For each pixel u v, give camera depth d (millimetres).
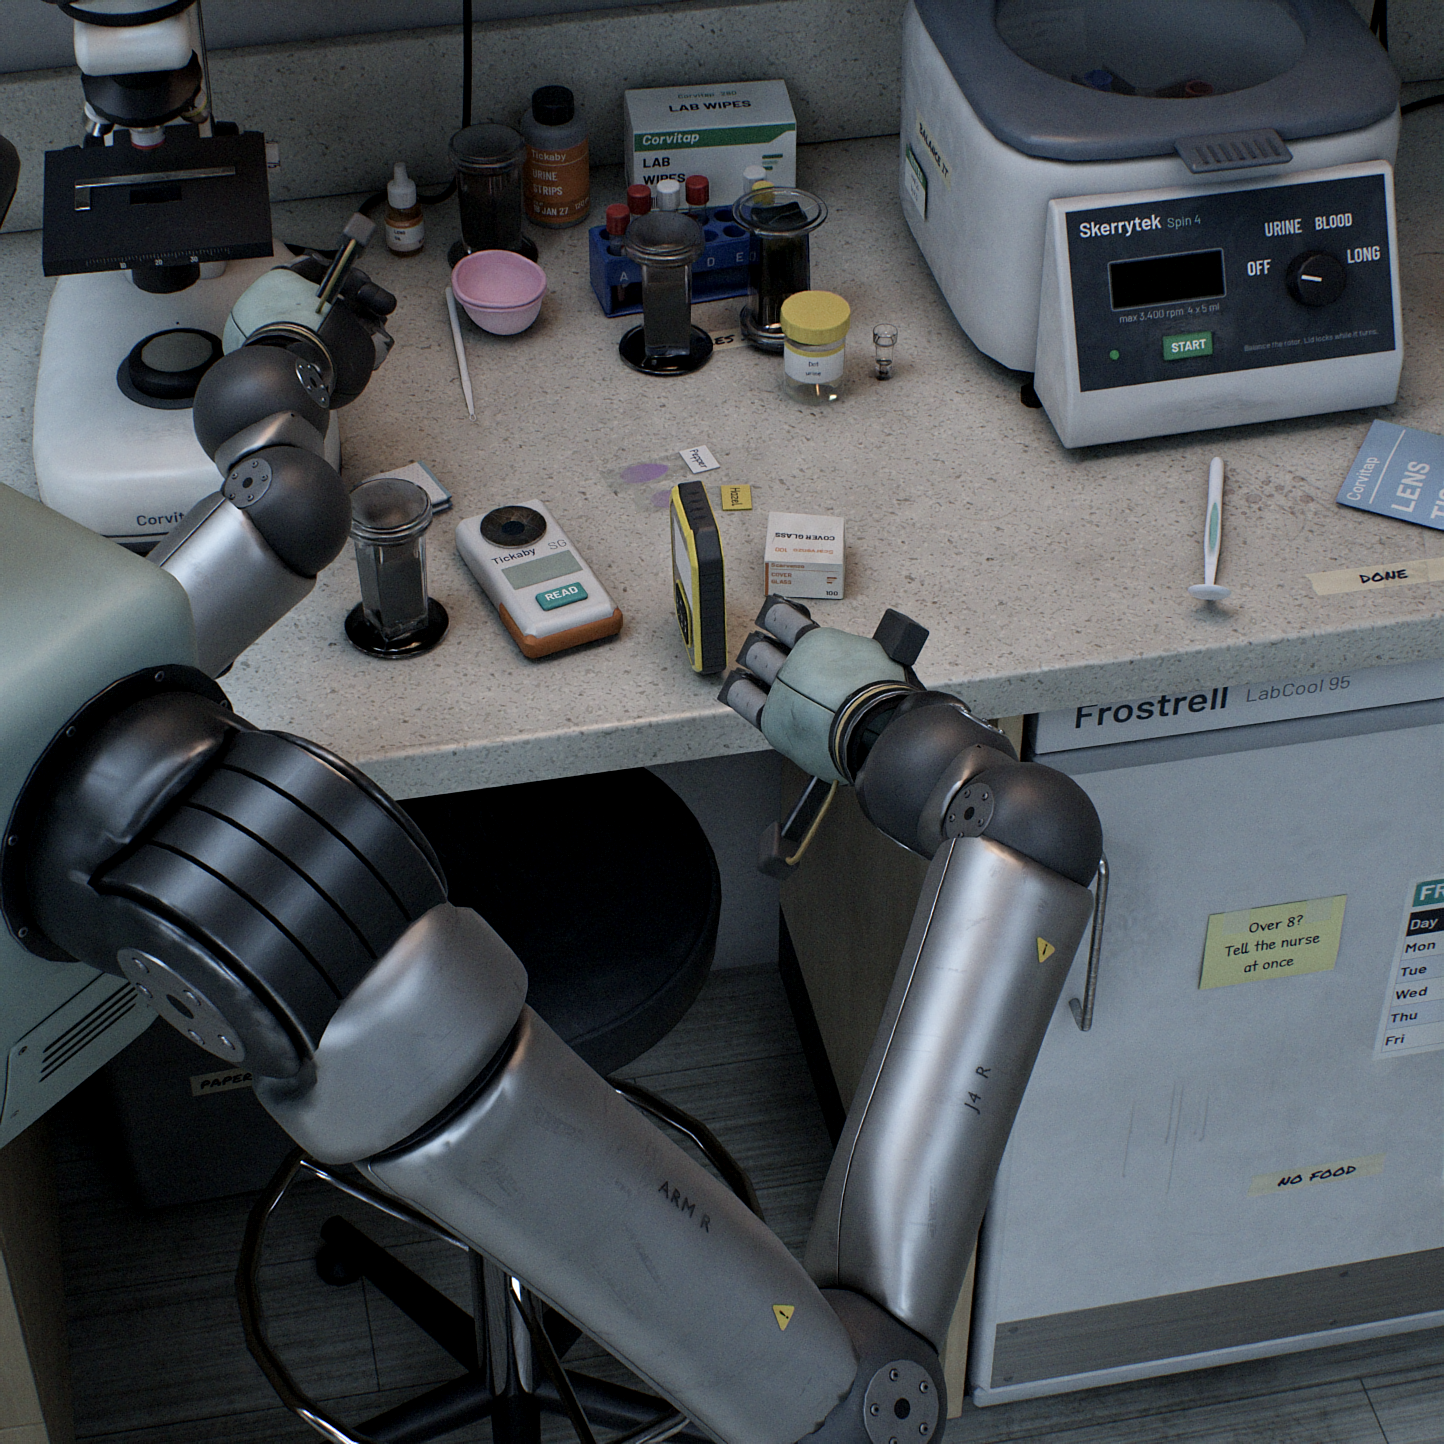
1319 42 2109
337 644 1964
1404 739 2099
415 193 2259
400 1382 2662
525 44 2291
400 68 2284
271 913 1181
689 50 2321
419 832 1221
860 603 1992
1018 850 1451
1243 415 2103
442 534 2045
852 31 2338
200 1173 2775
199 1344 2691
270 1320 2710
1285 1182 2399
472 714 1915
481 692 1930
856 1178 1396
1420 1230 2478
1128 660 1955
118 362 2071
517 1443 2501
